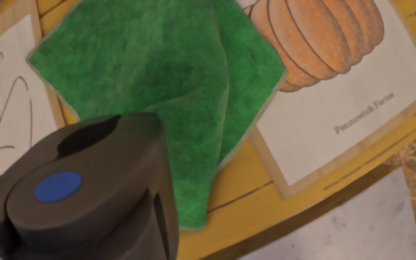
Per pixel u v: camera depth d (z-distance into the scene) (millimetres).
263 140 219
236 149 209
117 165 93
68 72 222
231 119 204
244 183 223
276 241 227
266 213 223
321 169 217
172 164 195
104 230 77
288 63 217
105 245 75
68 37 223
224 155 209
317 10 216
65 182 83
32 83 223
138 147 105
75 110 222
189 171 192
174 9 192
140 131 121
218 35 190
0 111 225
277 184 218
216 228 224
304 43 217
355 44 216
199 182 195
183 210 207
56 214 69
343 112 216
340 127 216
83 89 222
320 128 217
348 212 225
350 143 216
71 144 125
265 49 200
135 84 198
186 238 225
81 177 86
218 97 175
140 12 210
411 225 223
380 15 214
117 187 81
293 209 222
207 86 173
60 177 86
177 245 150
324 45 216
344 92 216
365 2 215
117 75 213
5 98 224
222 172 224
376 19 215
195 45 185
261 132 218
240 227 224
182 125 174
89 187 81
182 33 189
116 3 218
